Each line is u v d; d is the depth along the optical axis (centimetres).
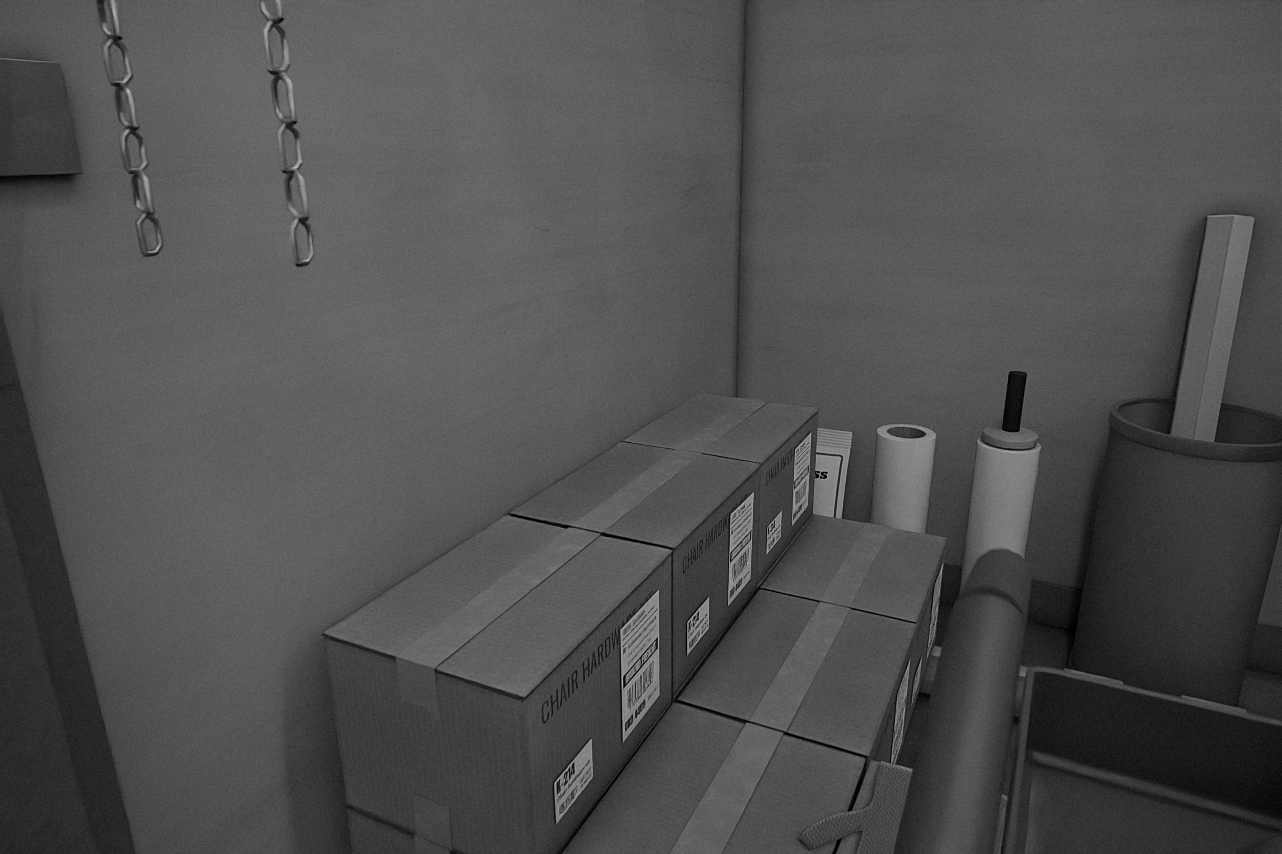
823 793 95.4
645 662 101.7
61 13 64.3
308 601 94.1
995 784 21.3
